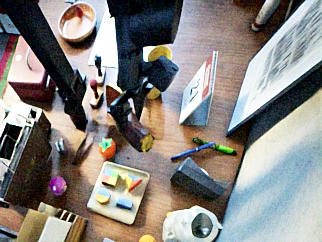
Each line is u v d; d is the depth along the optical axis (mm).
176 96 511
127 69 301
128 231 498
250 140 466
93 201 506
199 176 422
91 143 545
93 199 507
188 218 344
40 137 464
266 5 439
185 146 492
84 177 538
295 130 319
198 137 488
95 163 536
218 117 484
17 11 284
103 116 546
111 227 508
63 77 389
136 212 482
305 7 342
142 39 258
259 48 482
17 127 545
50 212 421
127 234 497
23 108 485
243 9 500
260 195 355
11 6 280
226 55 496
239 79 483
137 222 496
